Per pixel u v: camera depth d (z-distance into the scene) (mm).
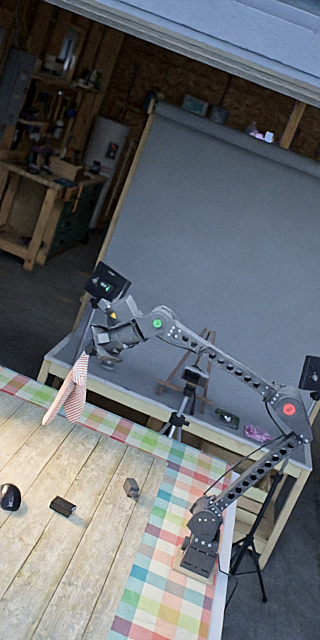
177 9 1594
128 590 1780
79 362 1873
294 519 4237
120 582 1794
